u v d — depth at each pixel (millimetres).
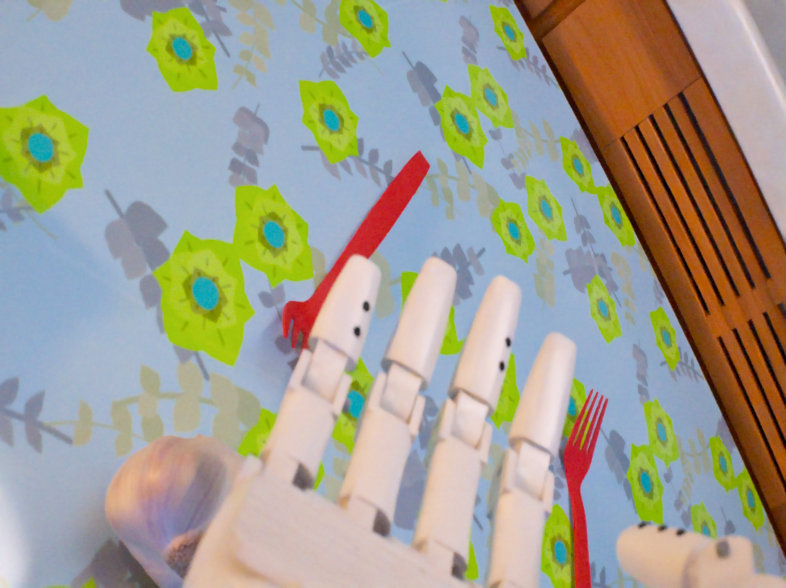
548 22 816
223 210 393
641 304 672
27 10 349
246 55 442
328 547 125
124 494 270
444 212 519
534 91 668
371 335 435
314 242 429
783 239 747
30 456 286
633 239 704
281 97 450
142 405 327
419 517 185
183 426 338
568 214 634
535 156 629
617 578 517
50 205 327
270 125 436
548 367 215
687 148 815
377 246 453
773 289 759
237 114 422
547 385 213
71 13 366
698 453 659
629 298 660
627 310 650
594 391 573
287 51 467
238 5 451
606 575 509
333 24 507
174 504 269
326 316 201
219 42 430
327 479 382
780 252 743
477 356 213
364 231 450
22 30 343
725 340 808
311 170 447
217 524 132
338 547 128
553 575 472
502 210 568
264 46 455
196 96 406
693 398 686
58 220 327
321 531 129
